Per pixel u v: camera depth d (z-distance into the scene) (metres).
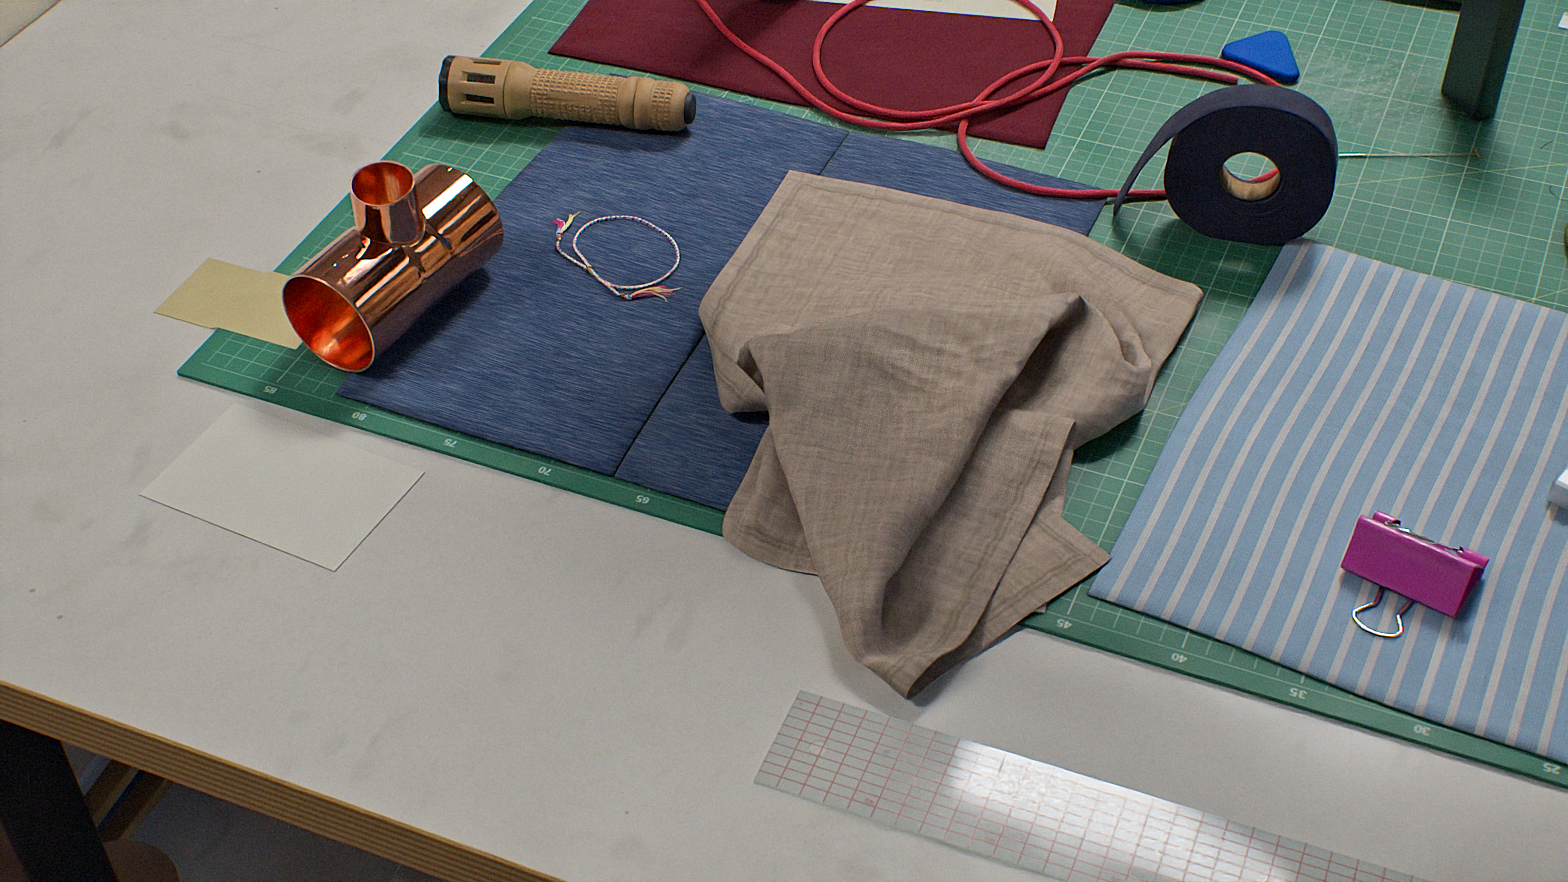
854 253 1.055
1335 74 1.172
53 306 1.045
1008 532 0.908
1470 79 1.127
